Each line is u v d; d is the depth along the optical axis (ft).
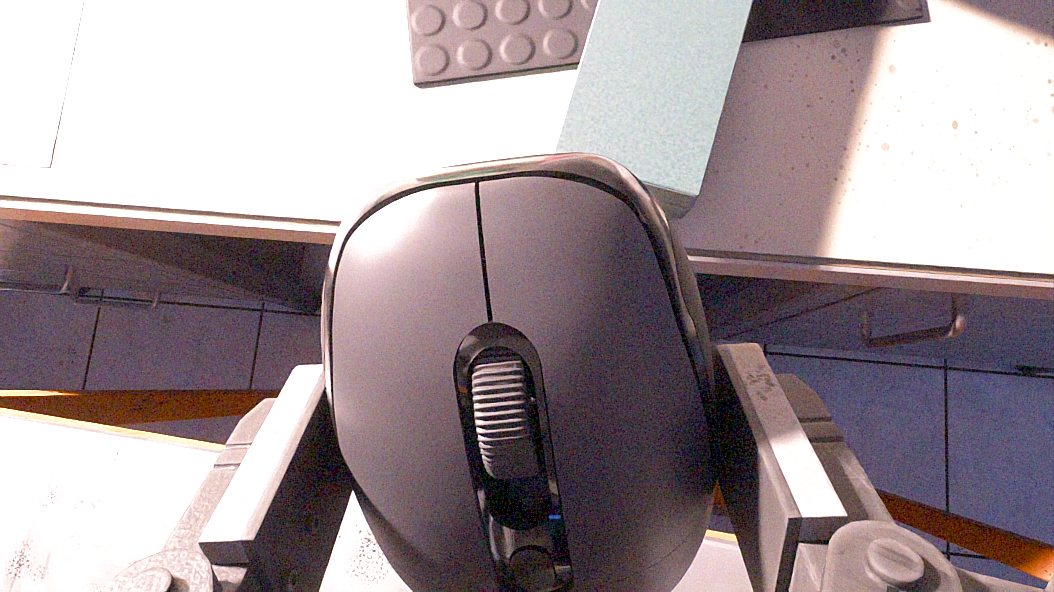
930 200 1.135
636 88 1.037
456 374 0.258
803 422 0.303
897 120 1.160
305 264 4.227
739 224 1.144
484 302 0.252
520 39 1.205
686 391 0.277
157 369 4.163
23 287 2.869
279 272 3.590
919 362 3.960
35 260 2.800
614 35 1.051
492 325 0.255
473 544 0.282
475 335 0.255
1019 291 1.158
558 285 0.252
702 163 1.015
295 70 1.227
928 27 1.184
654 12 1.053
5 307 4.271
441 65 1.204
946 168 1.143
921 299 1.892
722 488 0.340
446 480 0.269
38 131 1.228
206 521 0.273
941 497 3.837
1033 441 3.863
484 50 1.205
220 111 1.221
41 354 4.212
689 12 1.051
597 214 0.258
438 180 0.266
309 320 4.168
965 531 2.198
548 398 0.256
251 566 0.255
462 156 1.186
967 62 1.171
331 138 1.203
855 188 1.144
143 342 4.194
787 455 0.266
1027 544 1.914
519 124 1.191
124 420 1.876
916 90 1.167
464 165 0.278
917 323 2.363
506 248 0.252
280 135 1.208
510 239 0.252
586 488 0.268
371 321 0.263
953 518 2.271
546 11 1.211
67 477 1.176
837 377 3.968
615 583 0.302
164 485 1.166
